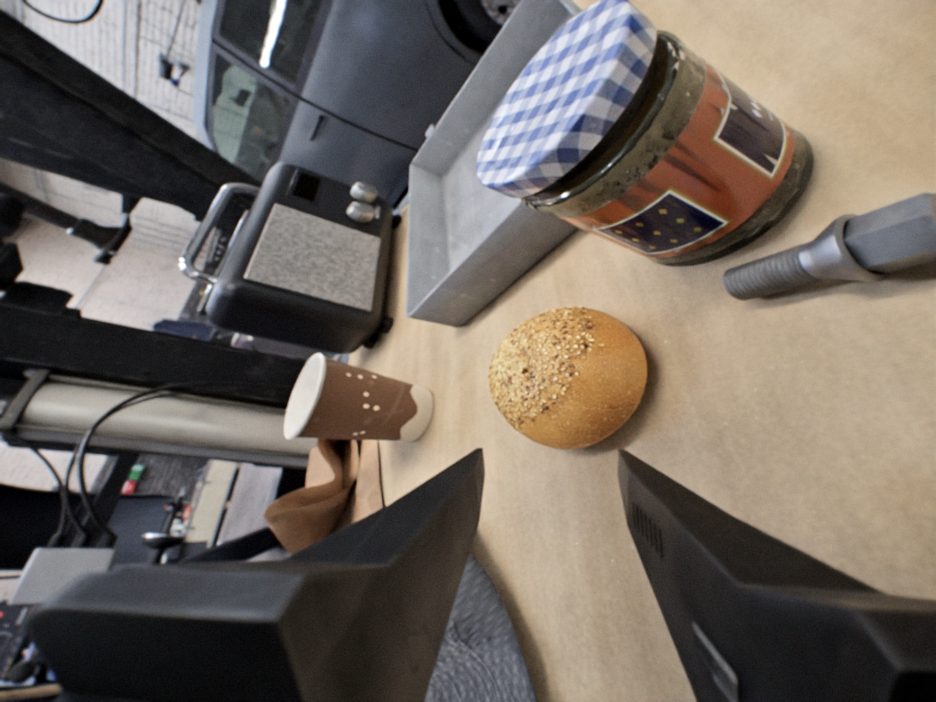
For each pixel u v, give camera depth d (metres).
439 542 0.086
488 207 0.351
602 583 0.160
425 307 0.296
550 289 0.250
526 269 0.272
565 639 0.165
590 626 0.159
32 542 2.853
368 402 0.289
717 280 0.165
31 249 6.701
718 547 0.069
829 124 0.151
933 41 0.133
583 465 0.187
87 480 5.576
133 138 0.875
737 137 0.129
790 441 0.127
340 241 0.470
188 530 5.291
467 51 2.112
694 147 0.126
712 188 0.135
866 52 0.149
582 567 0.170
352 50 2.096
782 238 0.150
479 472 0.114
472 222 0.367
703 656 0.072
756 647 0.057
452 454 0.275
